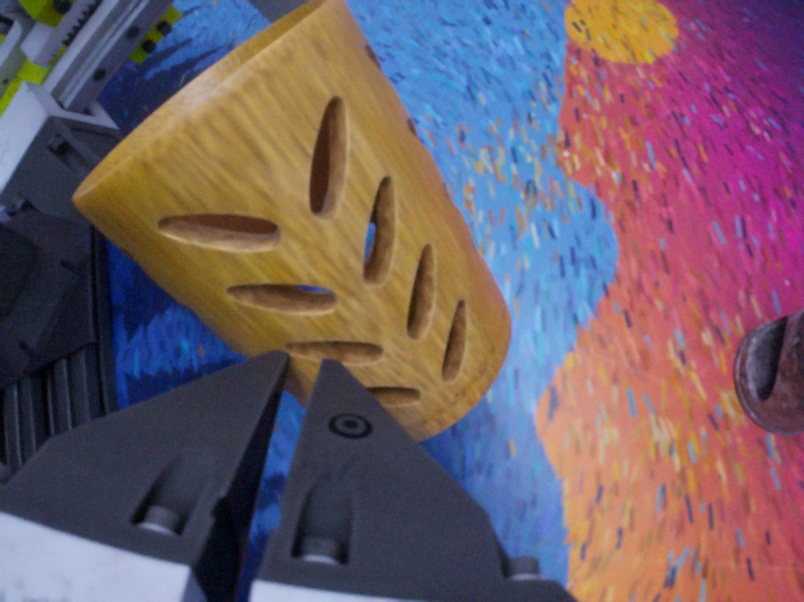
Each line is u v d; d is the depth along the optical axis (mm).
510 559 62
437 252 121
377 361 123
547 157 378
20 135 140
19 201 149
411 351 125
